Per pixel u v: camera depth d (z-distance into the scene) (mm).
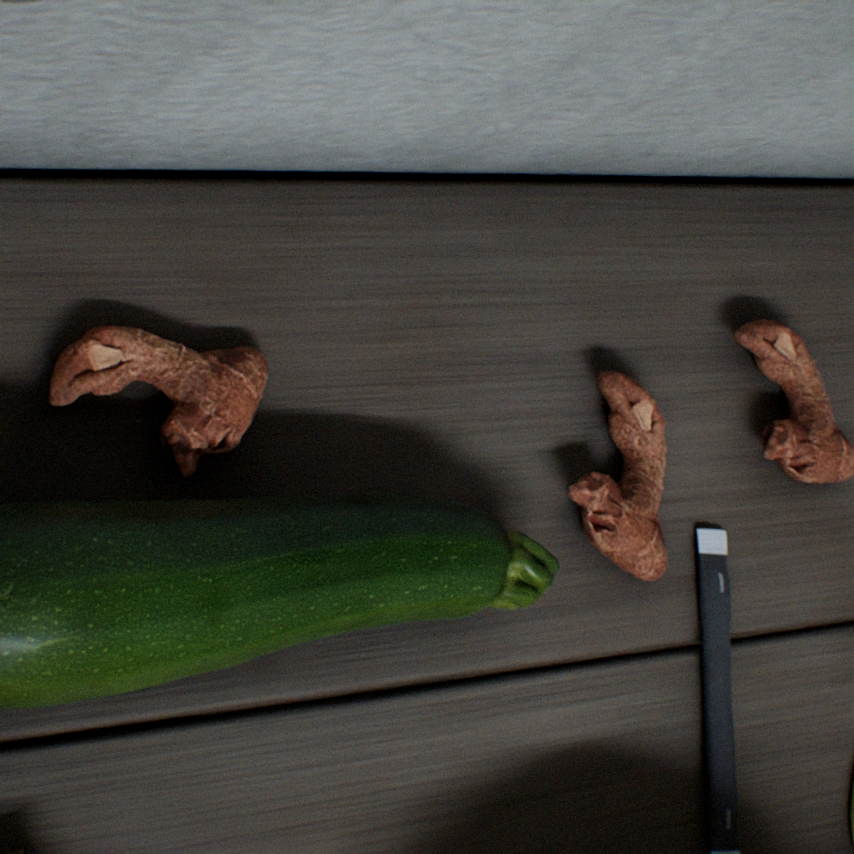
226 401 535
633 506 599
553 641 594
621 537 595
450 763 569
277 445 558
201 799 528
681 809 607
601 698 599
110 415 534
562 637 596
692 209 651
